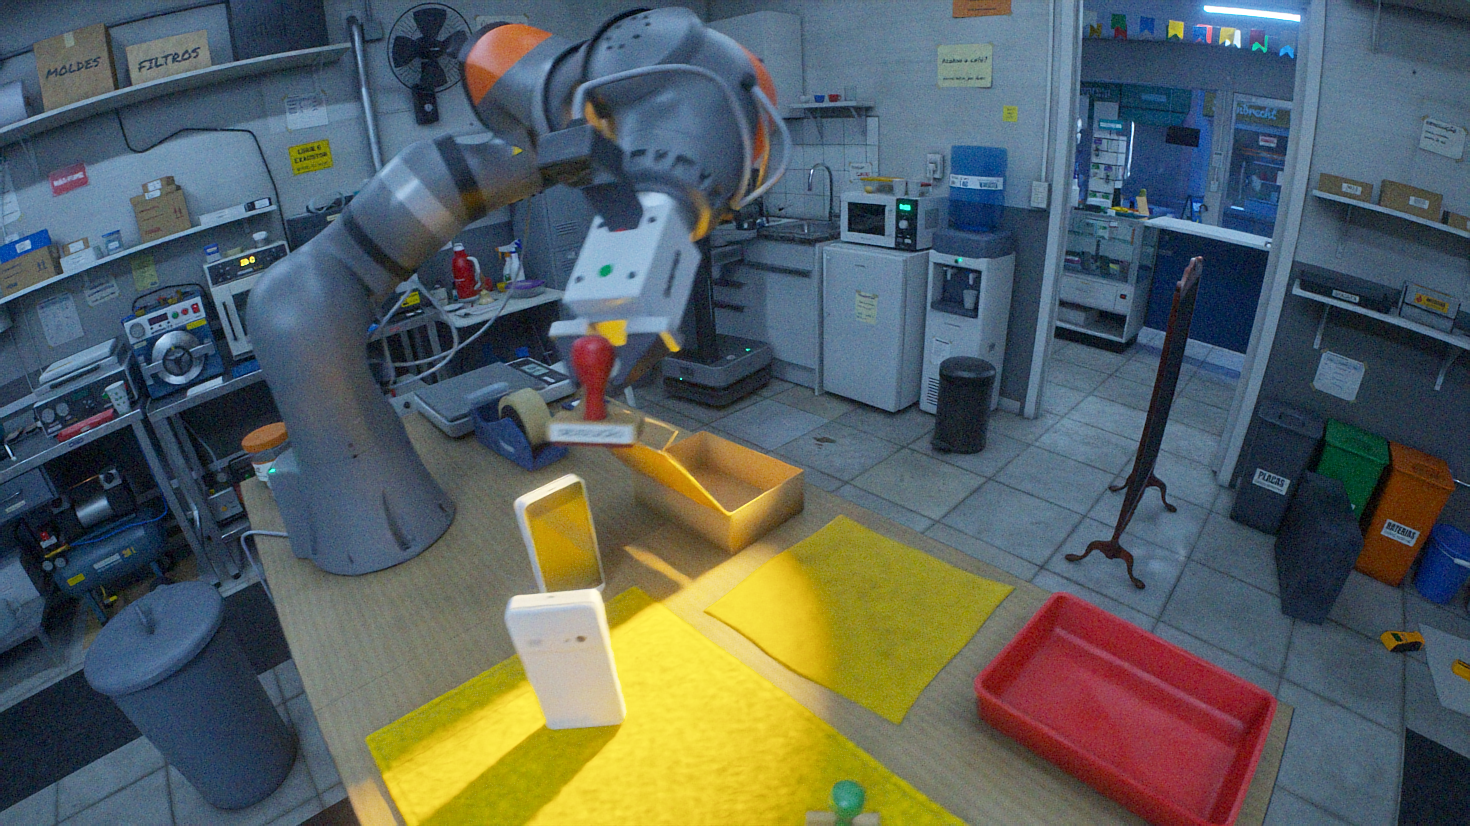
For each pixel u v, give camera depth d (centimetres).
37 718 163.7
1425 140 136.2
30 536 206.1
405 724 62.3
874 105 306.2
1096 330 411.7
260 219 240.5
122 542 207.3
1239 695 53.0
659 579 82.4
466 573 85.5
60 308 190.7
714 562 84.8
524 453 107.9
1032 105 248.3
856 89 309.0
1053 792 51.5
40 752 150.9
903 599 75.9
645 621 75.1
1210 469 266.0
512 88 63.0
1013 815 50.2
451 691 66.4
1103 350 409.4
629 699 64.9
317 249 74.7
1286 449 202.0
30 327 183.5
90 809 136.2
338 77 237.3
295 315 67.8
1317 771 129.3
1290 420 202.1
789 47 313.6
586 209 313.8
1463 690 135.1
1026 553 224.2
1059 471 272.3
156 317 192.6
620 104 45.4
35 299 181.5
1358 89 147.5
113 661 115.3
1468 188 130.6
